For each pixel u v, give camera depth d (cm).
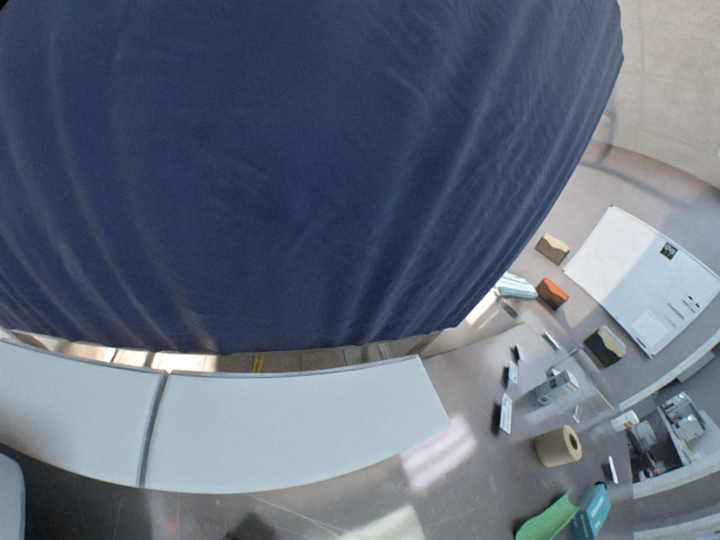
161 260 12.2
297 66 7.1
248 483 5.7
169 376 7.9
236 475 5.7
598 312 87.8
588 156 80.2
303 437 9.3
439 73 9.5
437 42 7.1
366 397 13.4
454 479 10.2
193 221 12.1
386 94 10.6
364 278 26.2
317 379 13.3
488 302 61.0
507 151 16.9
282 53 6.0
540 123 14.3
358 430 10.9
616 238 71.5
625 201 58.8
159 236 10.6
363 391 13.8
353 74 8.9
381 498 8.3
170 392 7.2
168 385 7.4
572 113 12.5
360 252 21.8
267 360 89.9
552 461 10.1
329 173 14.7
